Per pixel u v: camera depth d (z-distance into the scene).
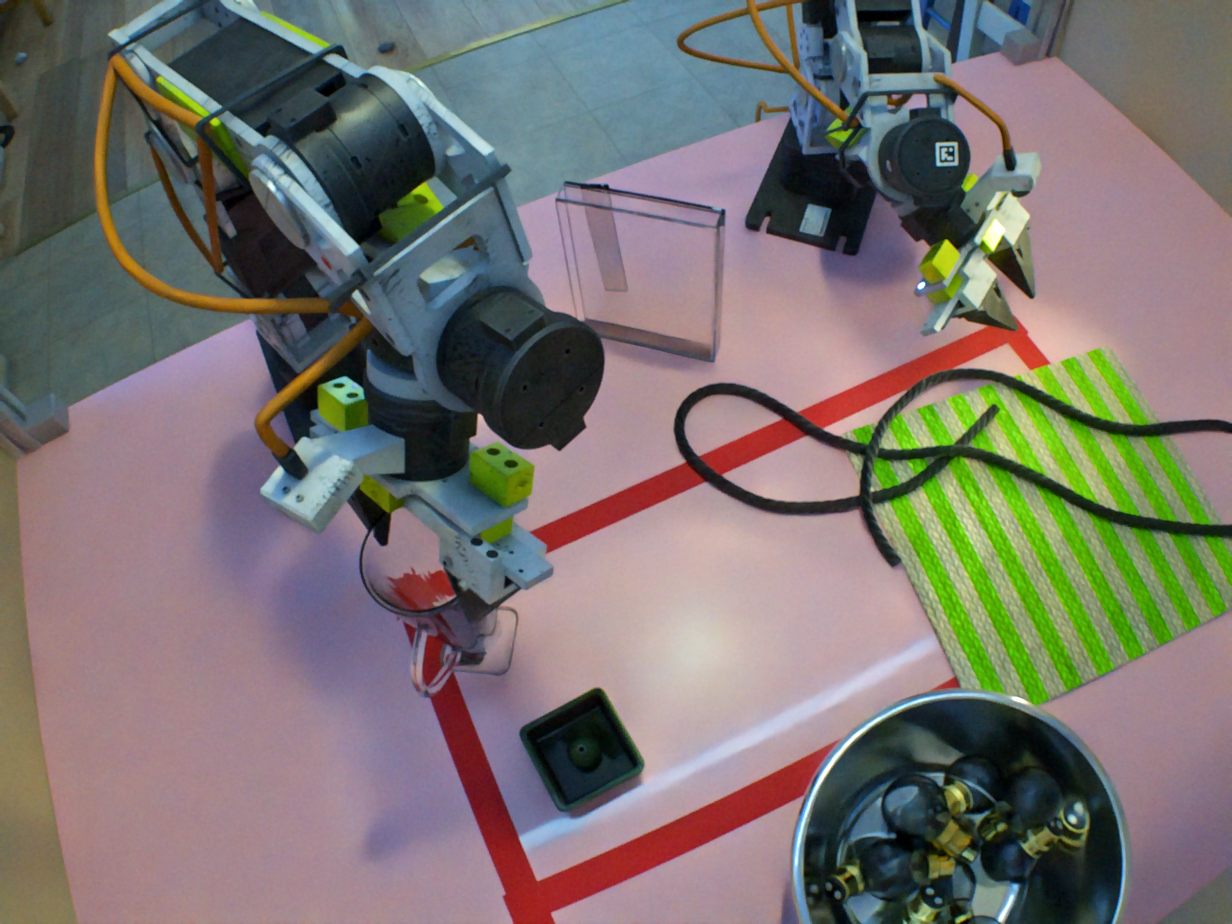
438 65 2.253
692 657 0.690
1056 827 0.541
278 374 0.852
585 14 2.319
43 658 0.727
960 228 0.681
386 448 0.422
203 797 0.657
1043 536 0.709
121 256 0.381
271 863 0.628
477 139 0.336
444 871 0.620
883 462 0.756
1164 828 0.582
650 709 0.672
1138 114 0.952
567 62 2.204
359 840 0.635
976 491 0.735
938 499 0.734
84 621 0.744
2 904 0.523
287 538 0.771
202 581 0.756
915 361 0.811
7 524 0.778
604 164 1.985
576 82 2.155
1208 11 0.775
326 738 0.678
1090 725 0.630
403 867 0.623
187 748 0.679
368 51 2.329
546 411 0.370
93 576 0.767
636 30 2.258
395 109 0.334
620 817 0.633
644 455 0.784
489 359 0.350
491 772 0.656
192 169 0.493
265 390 0.857
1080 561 0.694
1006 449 0.753
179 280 1.933
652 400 0.812
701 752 0.652
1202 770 0.599
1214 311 0.817
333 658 0.711
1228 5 0.747
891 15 0.669
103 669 0.718
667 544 0.740
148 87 0.367
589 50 2.225
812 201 0.910
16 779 0.619
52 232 2.094
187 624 0.736
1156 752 0.612
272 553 0.765
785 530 0.737
